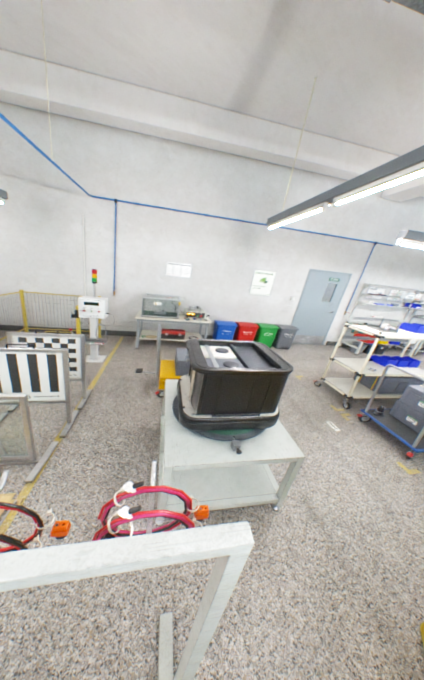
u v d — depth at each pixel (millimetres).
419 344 5166
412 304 5018
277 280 4490
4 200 2575
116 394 2457
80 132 3121
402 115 2800
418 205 4363
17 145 3065
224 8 1874
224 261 4163
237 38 2102
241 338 4400
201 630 412
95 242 3686
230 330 4280
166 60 2408
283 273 4452
